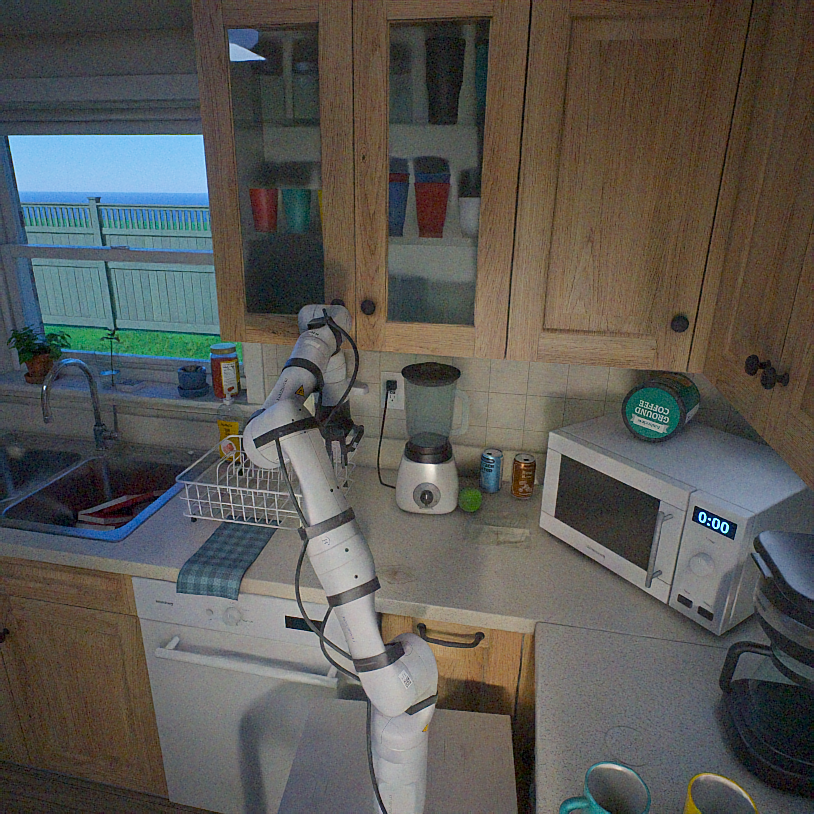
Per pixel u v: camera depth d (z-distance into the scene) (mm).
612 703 1021
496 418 1750
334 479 947
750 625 1211
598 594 1298
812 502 1226
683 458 1300
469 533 1520
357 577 901
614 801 824
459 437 1793
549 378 1680
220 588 1324
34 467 1982
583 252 1265
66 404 2042
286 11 1225
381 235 1336
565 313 1314
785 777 855
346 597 895
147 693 1563
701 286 1250
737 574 1118
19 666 1630
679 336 1281
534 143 1214
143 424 1990
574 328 1327
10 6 1398
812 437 796
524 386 1702
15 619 1573
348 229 1347
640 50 1128
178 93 1618
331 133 1286
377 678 886
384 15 1192
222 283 1450
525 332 1344
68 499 1813
